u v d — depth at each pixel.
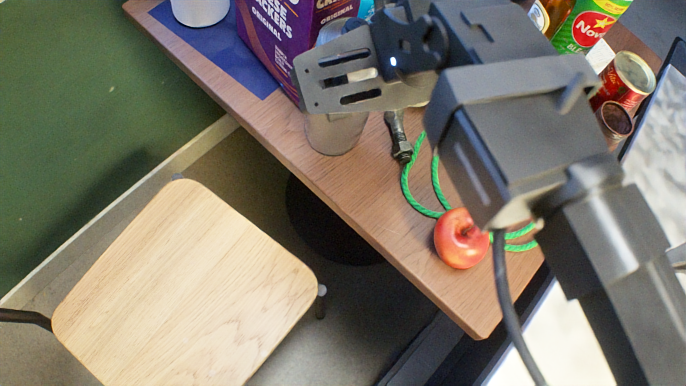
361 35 0.311
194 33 0.596
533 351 0.476
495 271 0.191
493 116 0.173
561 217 0.165
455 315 0.495
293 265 0.780
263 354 0.716
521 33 0.198
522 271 0.522
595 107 0.590
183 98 1.067
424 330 1.014
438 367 0.964
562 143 0.170
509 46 0.193
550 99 0.180
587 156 0.168
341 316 1.204
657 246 0.159
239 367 0.703
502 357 0.479
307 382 1.126
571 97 0.173
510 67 0.182
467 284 0.507
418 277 0.504
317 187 0.532
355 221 0.521
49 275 1.100
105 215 1.134
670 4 2.051
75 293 0.709
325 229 1.279
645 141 0.622
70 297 0.705
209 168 1.320
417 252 0.515
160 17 0.602
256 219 1.279
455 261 0.474
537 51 0.193
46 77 0.688
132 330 0.701
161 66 0.917
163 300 0.727
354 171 0.544
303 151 0.546
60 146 0.836
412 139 0.573
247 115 0.556
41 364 1.041
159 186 1.260
